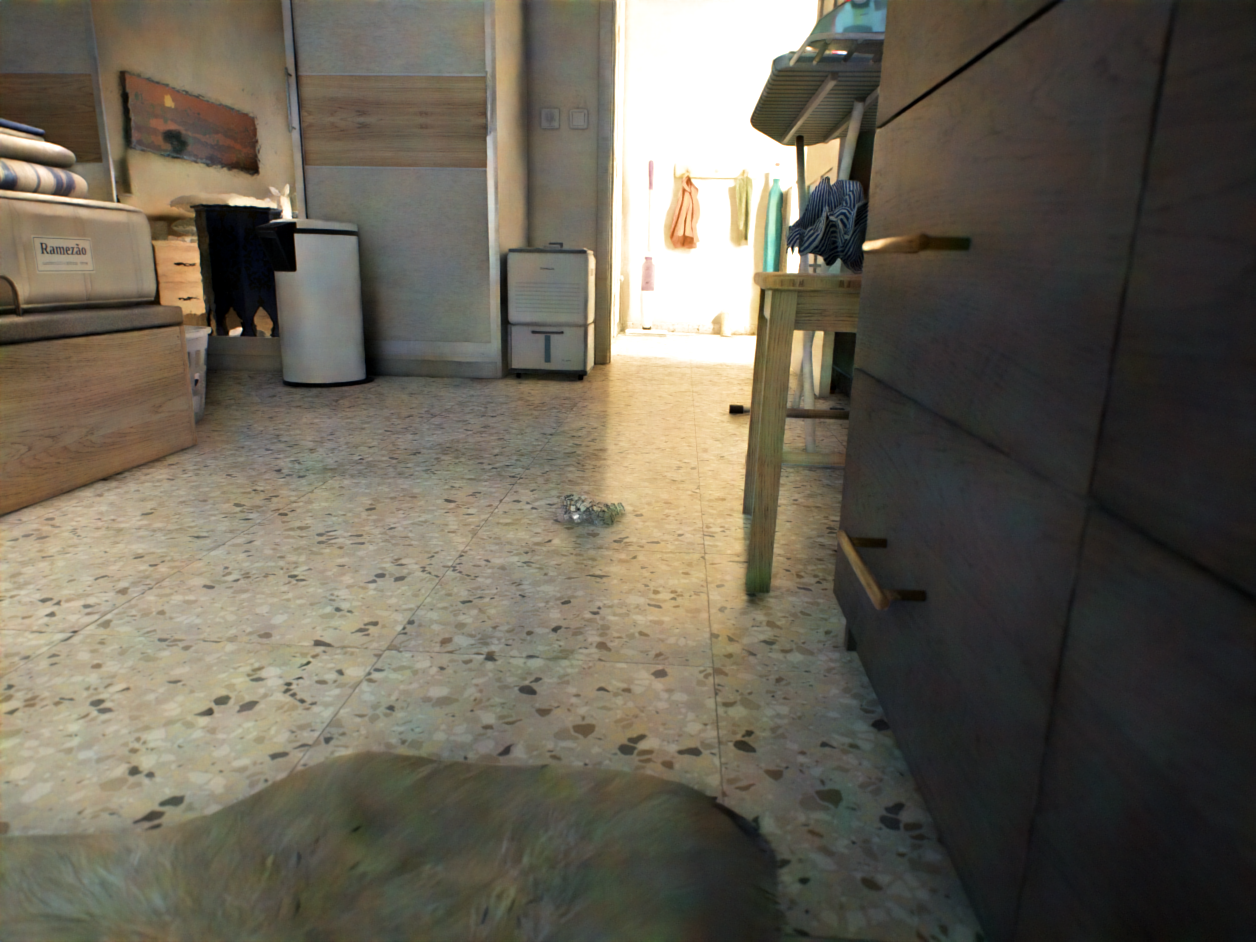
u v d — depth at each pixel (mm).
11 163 1603
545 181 3749
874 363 844
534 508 1585
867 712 877
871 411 849
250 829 608
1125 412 368
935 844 677
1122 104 380
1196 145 324
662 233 5684
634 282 5782
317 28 3113
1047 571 438
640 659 985
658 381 3382
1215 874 296
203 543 1353
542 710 868
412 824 612
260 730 820
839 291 1080
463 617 1091
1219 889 294
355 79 3150
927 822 704
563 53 3608
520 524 1486
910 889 627
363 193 3255
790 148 5486
